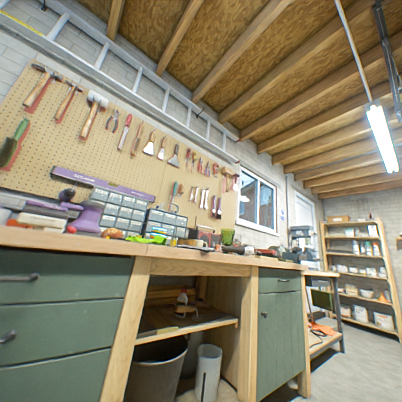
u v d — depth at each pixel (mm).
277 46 1343
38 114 958
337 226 3585
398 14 1074
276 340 1073
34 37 975
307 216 3391
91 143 1098
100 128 1148
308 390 1203
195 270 792
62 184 971
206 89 1602
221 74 1454
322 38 1177
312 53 1236
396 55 1295
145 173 1292
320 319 2775
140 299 615
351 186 3100
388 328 2516
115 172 1158
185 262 766
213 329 1218
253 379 893
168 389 718
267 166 2588
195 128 1749
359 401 1194
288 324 1188
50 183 939
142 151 1308
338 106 1741
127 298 590
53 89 1022
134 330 587
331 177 3040
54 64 1068
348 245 3371
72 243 500
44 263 479
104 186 1074
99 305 540
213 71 1516
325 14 1137
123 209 1003
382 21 1004
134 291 607
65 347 477
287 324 1180
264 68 1506
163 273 694
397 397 1244
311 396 1207
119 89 1243
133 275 613
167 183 1398
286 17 1178
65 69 1102
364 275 2934
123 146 1223
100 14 1284
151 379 686
